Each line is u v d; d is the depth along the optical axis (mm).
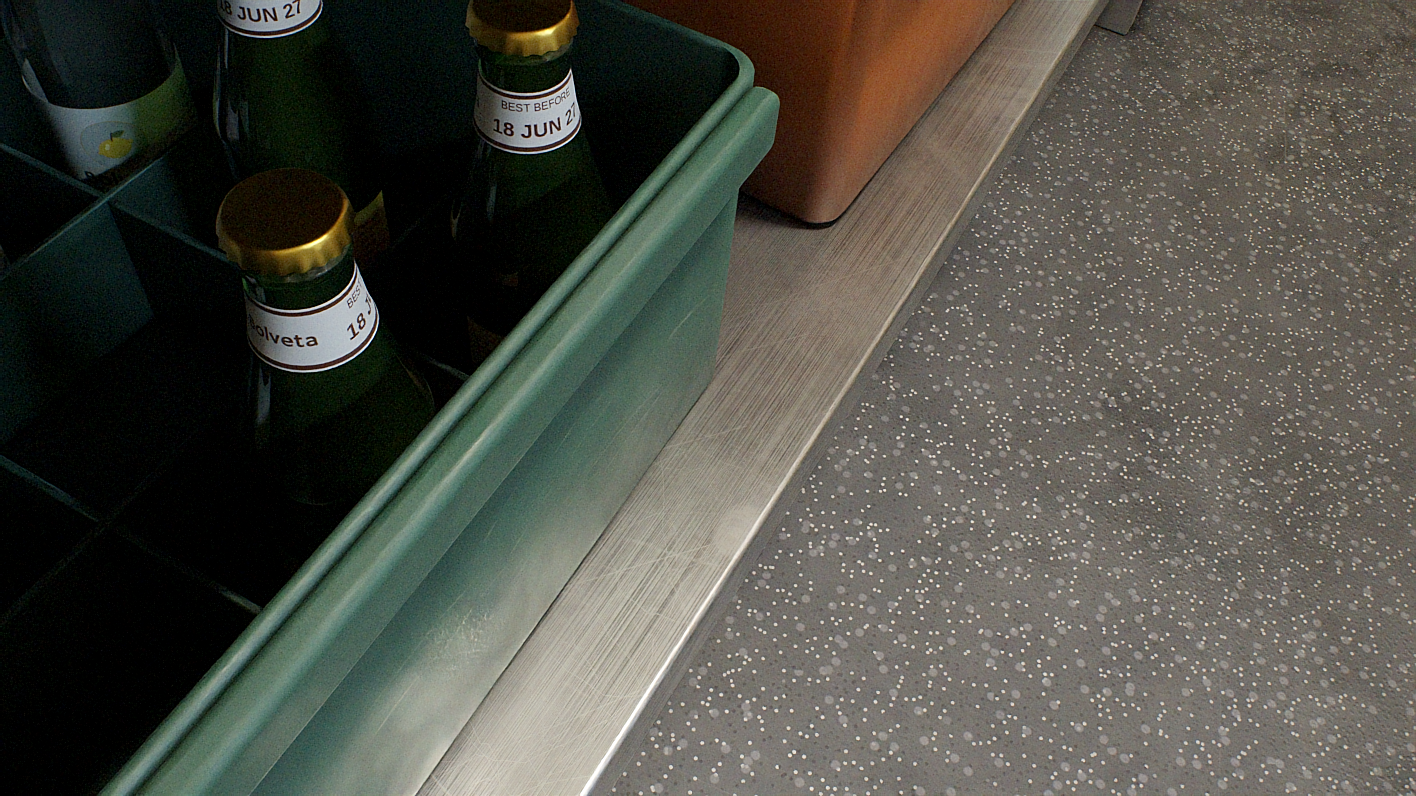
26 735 347
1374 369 650
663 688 405
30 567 397
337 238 271
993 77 618
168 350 457
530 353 287
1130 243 696
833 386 482
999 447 596
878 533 559
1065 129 757
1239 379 637
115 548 347
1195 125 770
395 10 427
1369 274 696
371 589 247
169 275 435
